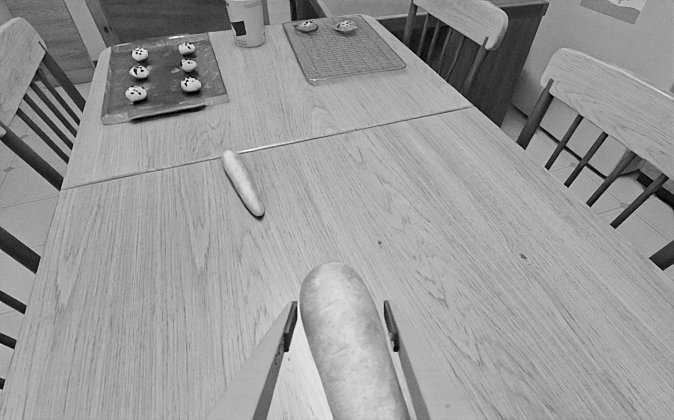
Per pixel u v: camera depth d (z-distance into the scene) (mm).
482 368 410
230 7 956
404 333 137
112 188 624
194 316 458
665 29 1331
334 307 153
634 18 1419
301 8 1978
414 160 671
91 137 730
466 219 568
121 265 513
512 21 1385
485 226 557
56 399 392
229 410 94
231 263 513
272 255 523
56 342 436
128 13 3419
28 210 1632
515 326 445
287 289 483
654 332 438
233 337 438
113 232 555
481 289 481
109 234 553
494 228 554
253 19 979
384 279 493
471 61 1467
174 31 3097
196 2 3625
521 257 516
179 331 444
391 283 488
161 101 824
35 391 397
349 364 143
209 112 792
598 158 1704
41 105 2266
